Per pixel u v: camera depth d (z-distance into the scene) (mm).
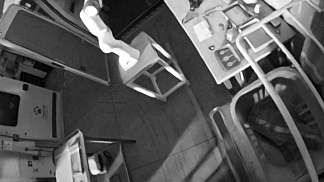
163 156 1812
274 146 702
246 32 379
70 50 2174
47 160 2784
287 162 637
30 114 2851
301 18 517
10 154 2168
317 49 362
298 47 682
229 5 834
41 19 1857
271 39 687
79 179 1247
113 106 2500
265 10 737
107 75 2687
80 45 2417
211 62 851
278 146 686
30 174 2307
